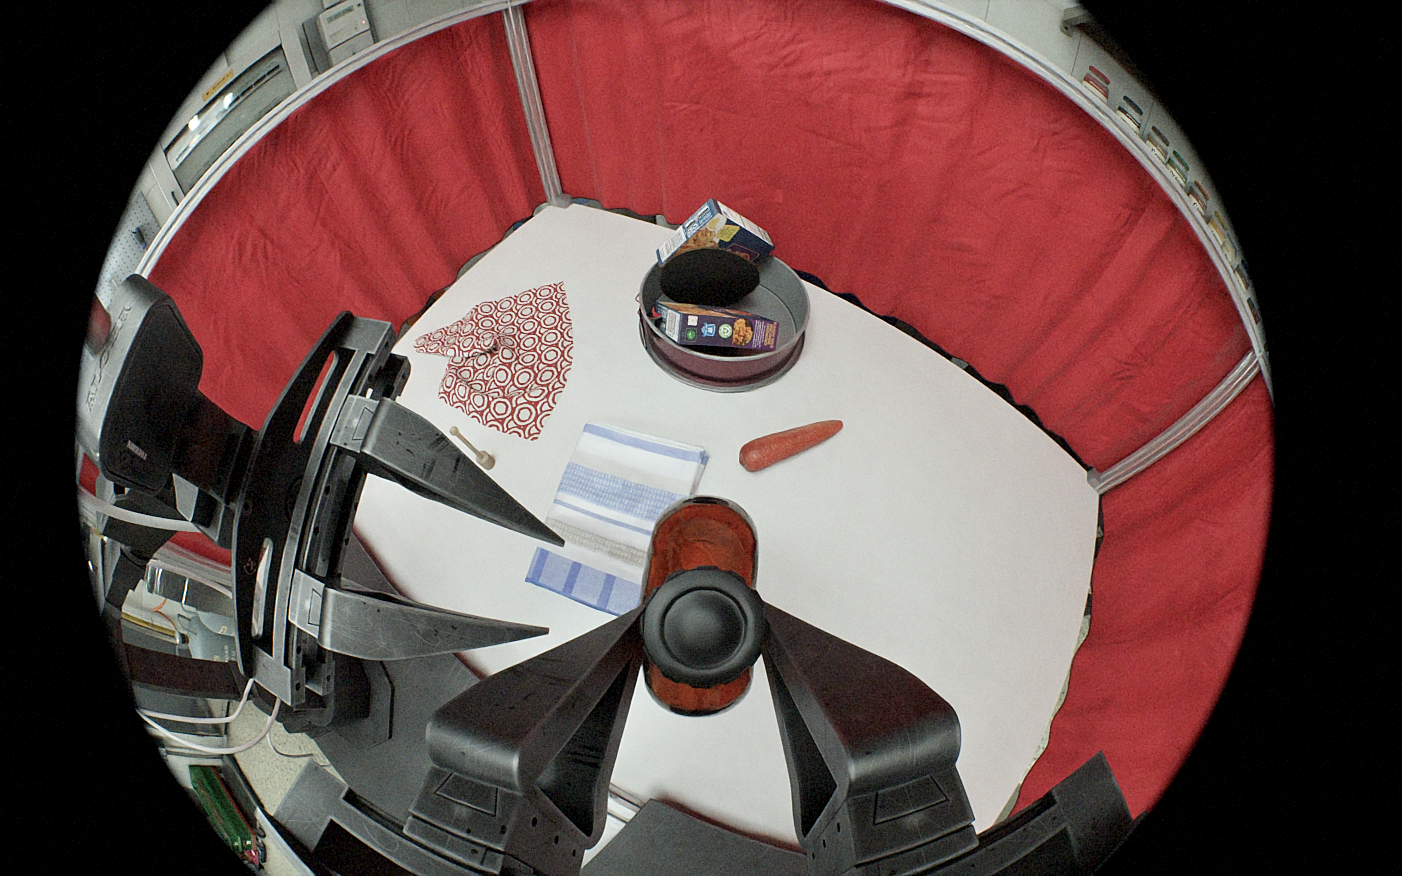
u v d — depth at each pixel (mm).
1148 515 291
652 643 88
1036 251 329
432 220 574
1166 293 159
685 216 710
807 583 450
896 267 520
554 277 678
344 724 281
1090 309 312
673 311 475
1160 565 215
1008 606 405
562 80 501
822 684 58
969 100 226
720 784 346
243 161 154
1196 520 145
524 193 722
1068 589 395
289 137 204
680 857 266
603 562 455
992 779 282
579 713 64
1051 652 357
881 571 449
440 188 548
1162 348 214
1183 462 210
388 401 102
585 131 610
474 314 624
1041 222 288
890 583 442
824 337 601
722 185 587
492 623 107
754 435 533
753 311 622
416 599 444
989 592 419
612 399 562
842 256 568
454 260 686
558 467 522
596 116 551
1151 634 174
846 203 490
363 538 479
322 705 253
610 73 458
